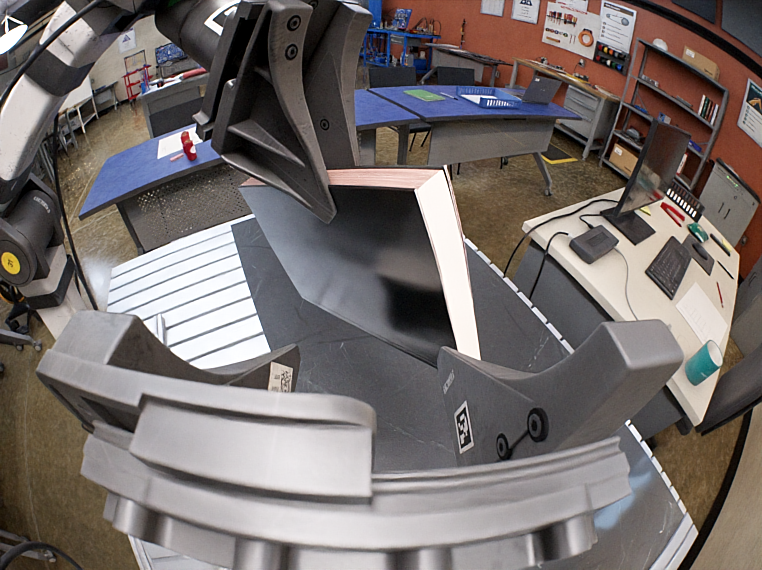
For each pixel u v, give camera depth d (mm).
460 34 4442
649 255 782
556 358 560
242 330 583
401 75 2108
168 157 1067
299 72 127
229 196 1294
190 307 612
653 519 301
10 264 142
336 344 574
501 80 4251
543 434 58
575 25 2586
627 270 716
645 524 300
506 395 79
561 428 53
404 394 514
